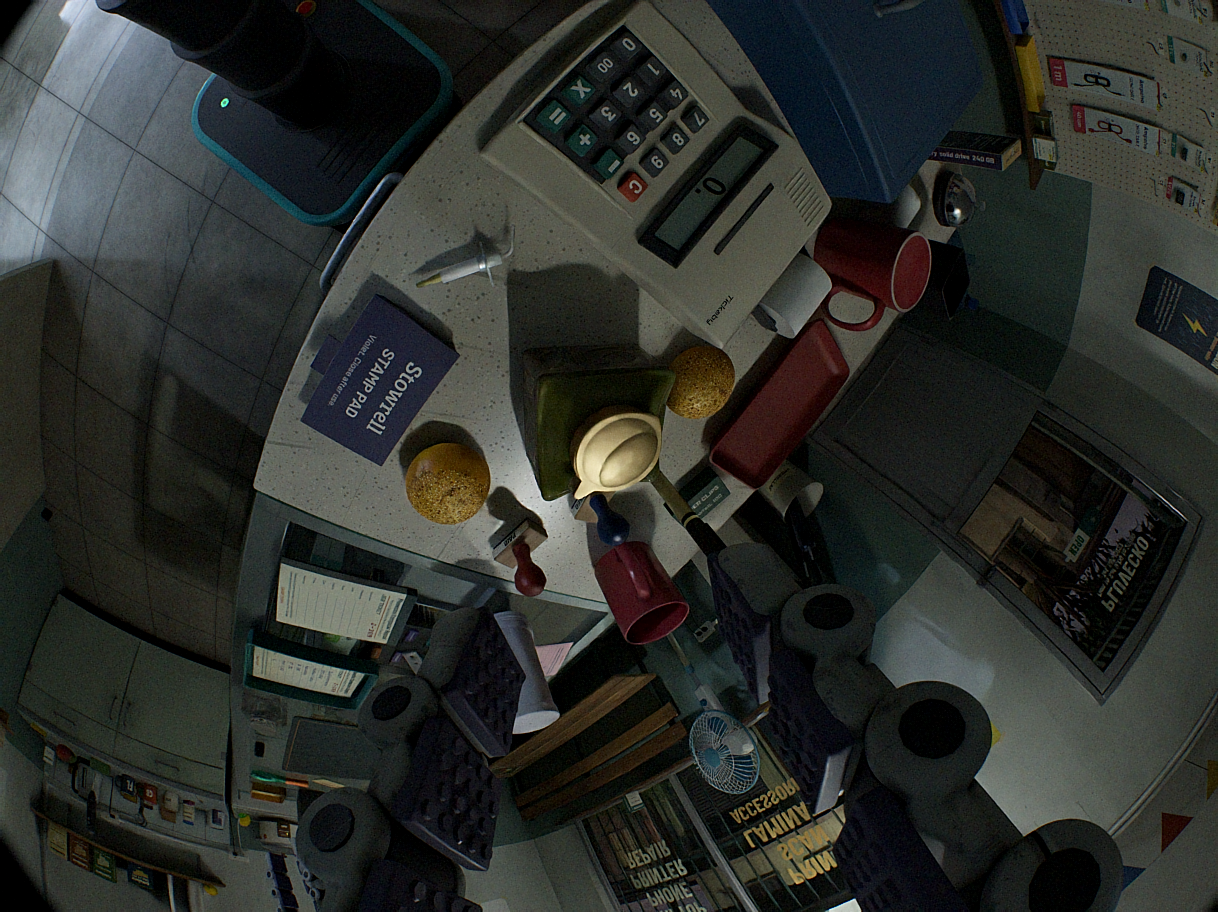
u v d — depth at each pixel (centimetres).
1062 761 56.8
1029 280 115.4
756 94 23.2
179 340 62.9
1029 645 92.7
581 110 18.4
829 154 25.2
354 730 44.8
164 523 79.2
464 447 28.9
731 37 19.6
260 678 31.1
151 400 63.1
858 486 180.9
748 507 221.8
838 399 208.3
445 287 23.2
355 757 50.1
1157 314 54.8
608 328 30.1
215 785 64.0
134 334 51.8
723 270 25.2
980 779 78.8
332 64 35.6
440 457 27.2
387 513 29.8
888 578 151.2
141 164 30.6
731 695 174.8
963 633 116.2
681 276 24.2
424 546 33.3
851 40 15.5
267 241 66.9
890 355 195.1
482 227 22.2
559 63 17.6
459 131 18.0
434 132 67.3
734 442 43.3
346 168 54.5
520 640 40.3
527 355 27.2
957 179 33.2
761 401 41.7
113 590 68.1
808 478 176.9
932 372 174.1
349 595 31.0
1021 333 138.9
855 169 24.5
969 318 164.5
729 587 6.4
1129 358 80.7
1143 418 78.0
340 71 40.2
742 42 19.4
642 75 17.9
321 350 20.1
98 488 55.8
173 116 30.1
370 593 32.0
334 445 24.8
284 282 75.0
